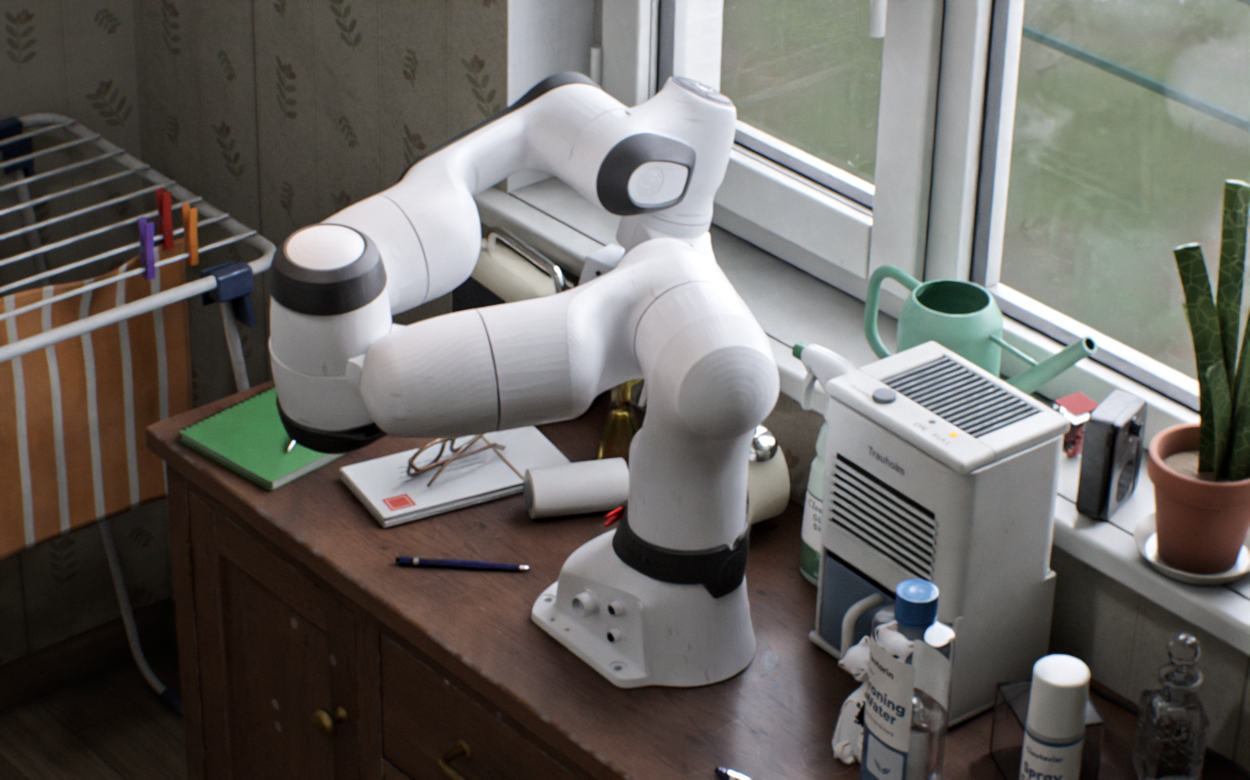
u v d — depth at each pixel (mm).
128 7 3847
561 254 3204
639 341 2627
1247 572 2654
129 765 4056
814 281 3140
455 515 3015
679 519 2685
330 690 3051
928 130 2912
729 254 3191
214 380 3989
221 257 3869
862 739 2641
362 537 2974
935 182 2947
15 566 4086
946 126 2910
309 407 2629
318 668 3068
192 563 3205
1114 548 2685
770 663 2795
